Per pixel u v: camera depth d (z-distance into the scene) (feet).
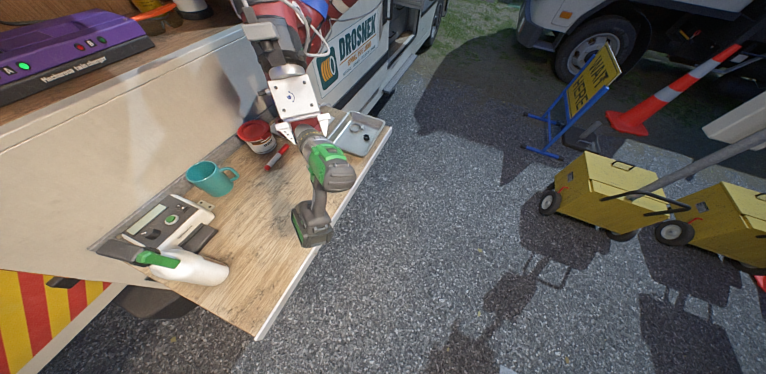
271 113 2.837
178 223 1.793
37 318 1.988
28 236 1.397
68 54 1.447
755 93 8.398
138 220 1.775
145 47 1.767
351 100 4.533
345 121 2.882
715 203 4.874
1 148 1.204
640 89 10.143
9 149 1.228
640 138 8.010
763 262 4.738
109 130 1.562
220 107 2.234
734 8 6.517
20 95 1.342
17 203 1.315
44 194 1.397
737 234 4.460
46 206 1.421
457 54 10.768
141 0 1.981
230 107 2.333
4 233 1.311
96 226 1.682
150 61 1.712
